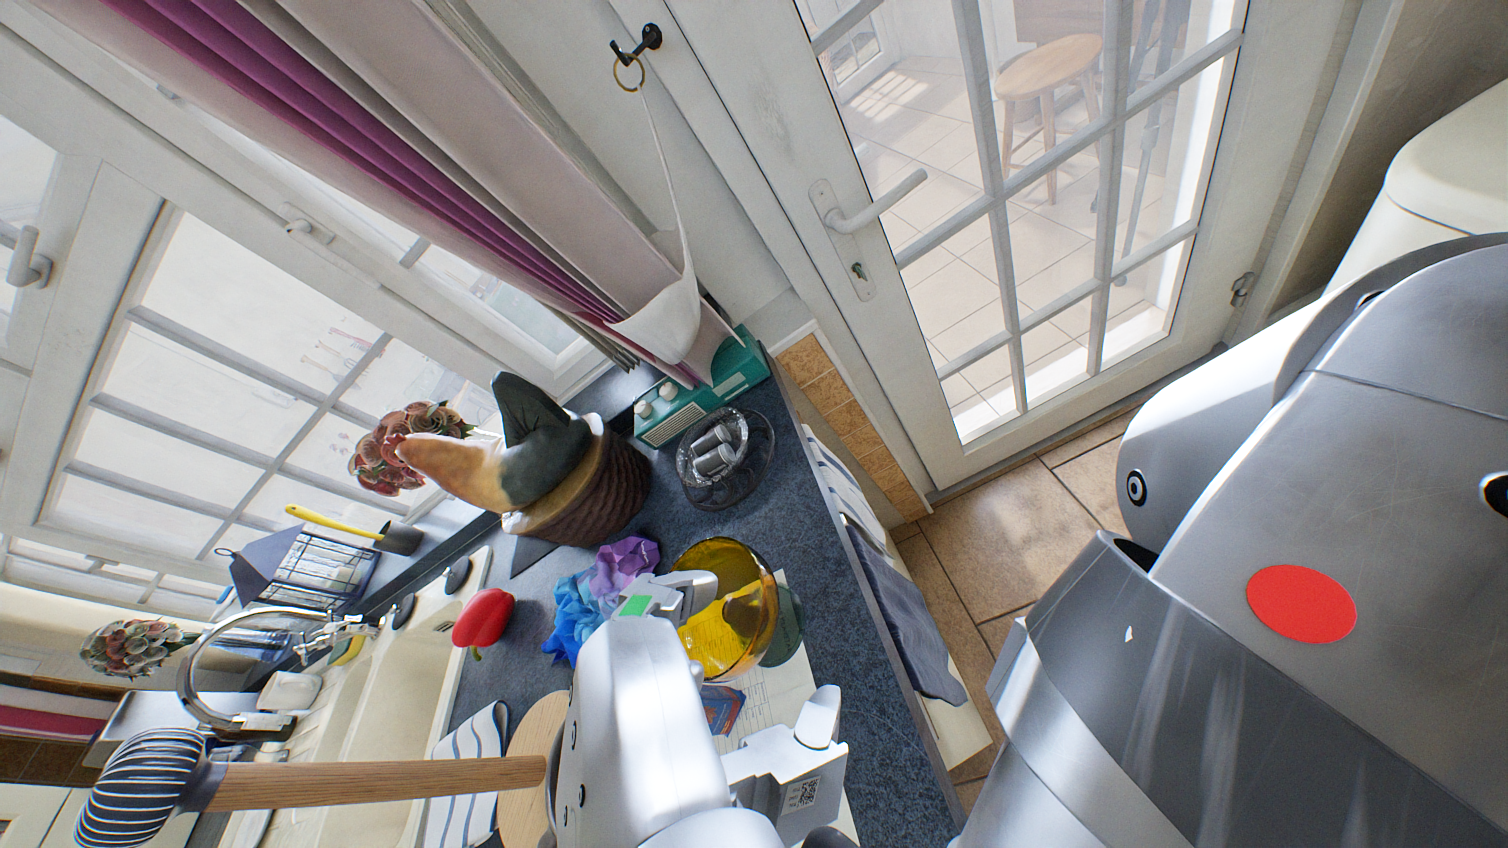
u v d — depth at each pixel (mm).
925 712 342
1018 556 1033
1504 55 489
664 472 597
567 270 381
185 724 940
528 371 800
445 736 561
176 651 1045
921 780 260
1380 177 659
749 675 364
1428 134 456
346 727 816
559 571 616
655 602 180
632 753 104
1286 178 683
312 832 616
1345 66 526
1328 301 53
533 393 452
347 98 277
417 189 310
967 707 826
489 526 839
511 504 496
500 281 3203
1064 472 1072
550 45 427
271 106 257
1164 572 51
